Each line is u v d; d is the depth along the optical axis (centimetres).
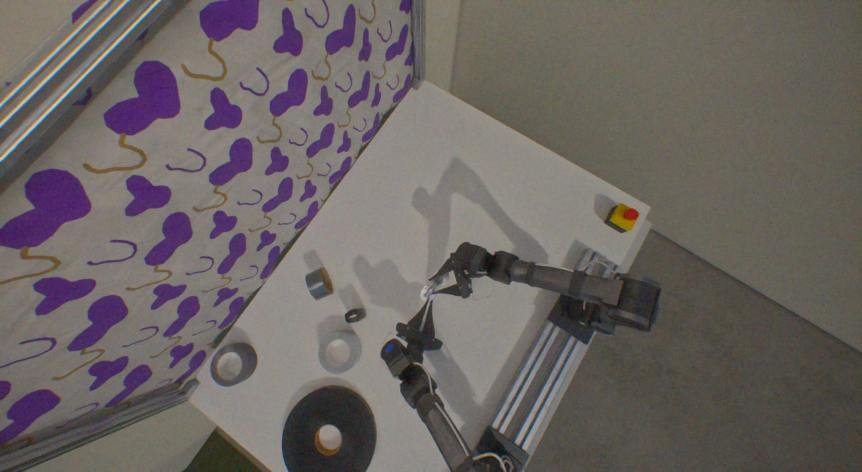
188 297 73.6
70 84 32.5
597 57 113.4
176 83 44.4
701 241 163.7
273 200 80.0
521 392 86.8
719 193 131.8
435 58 138.0
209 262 71.3
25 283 42.5
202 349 91.5
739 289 171.8
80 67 32.6
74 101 33.2
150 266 57.7
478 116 110.2
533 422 85.6
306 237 102.2
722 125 107.6
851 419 156.8
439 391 91.1
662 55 100.3
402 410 90.2
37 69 30.9
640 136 131.1
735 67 91.5
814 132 93.5
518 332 94.1
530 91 146.1
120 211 47.9
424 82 113.7
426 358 93.1
